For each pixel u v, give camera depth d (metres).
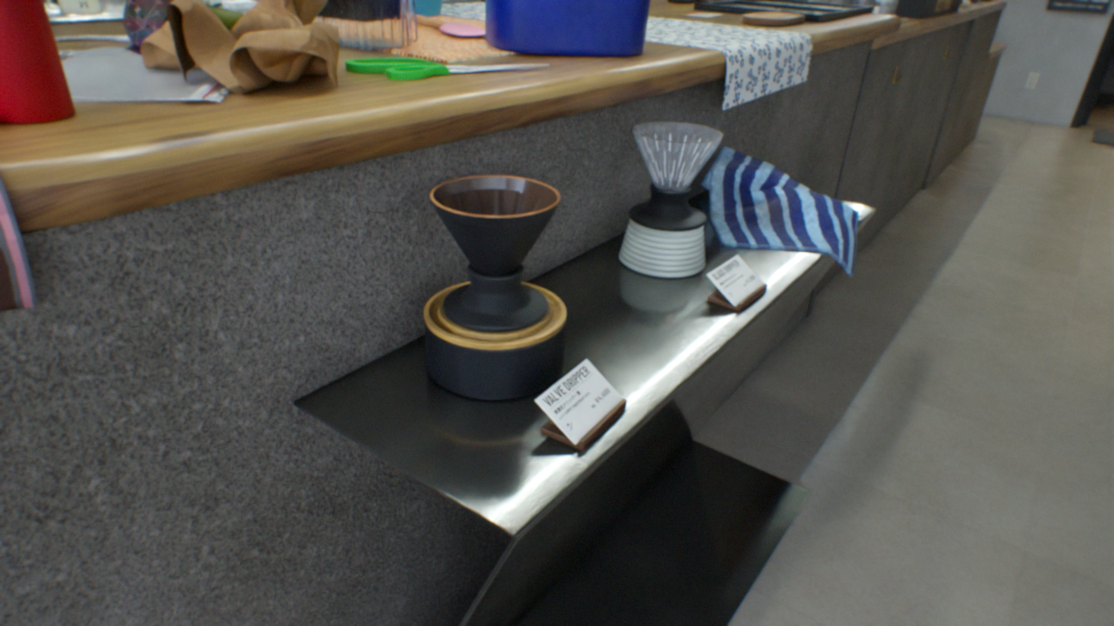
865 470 1.702
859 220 1.246
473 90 0.738
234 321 0.618
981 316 2.467
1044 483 1.688
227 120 0.580
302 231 0.645
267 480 0.704
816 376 2.070
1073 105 5.346
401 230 0.746
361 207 0.692
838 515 1.561
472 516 1.044
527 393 0.719
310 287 0.673
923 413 1.926
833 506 1.586
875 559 1.452
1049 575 1.434
